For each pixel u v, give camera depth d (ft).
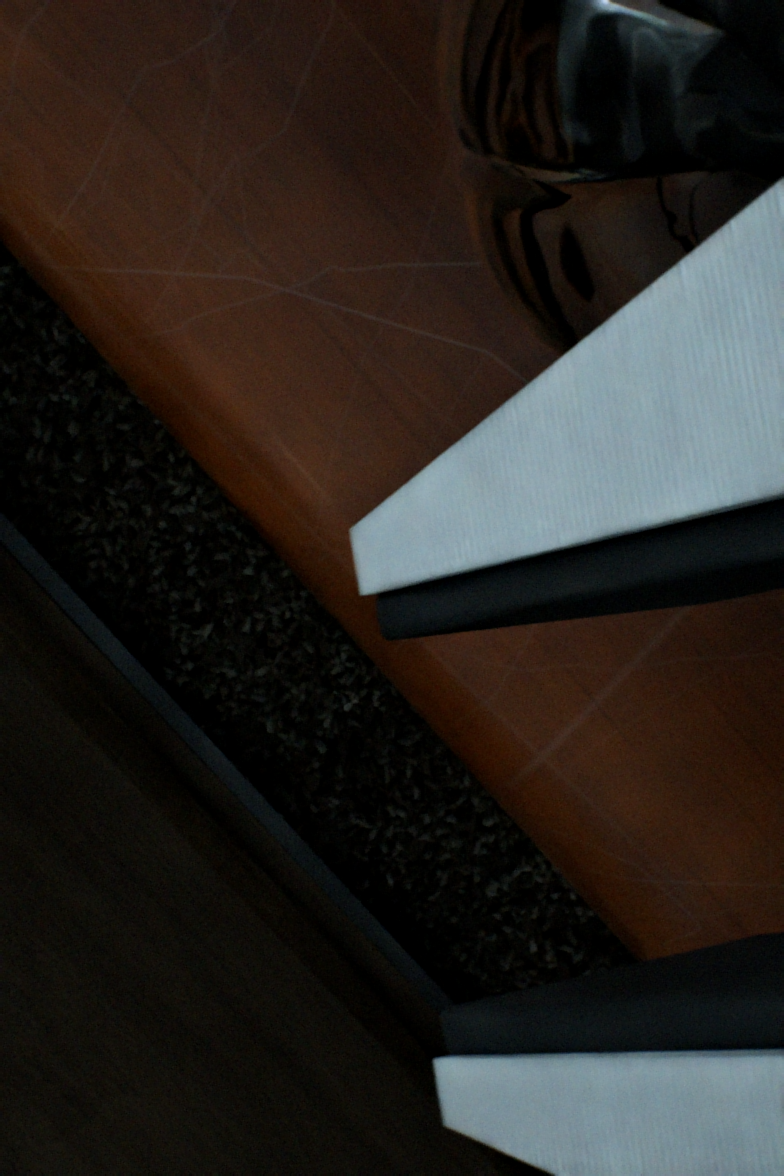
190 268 0.657
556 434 0.321
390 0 0.637
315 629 2.539
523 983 2.659
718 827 0.716
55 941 1.678
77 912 1.743
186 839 2.027
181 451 2.454
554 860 0.727
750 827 0.716
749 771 0.710
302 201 0.652
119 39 0.637
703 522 0.308
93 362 2.431
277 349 0.665
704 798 0.712
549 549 0.324
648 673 0.699
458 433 0.675
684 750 0.707
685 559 0.310
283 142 0.647
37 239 0.655
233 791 2.210
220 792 2.180
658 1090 0.317
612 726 0.704
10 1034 1.504
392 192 0.653
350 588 0.689
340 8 0.637
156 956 1.810
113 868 1.857
